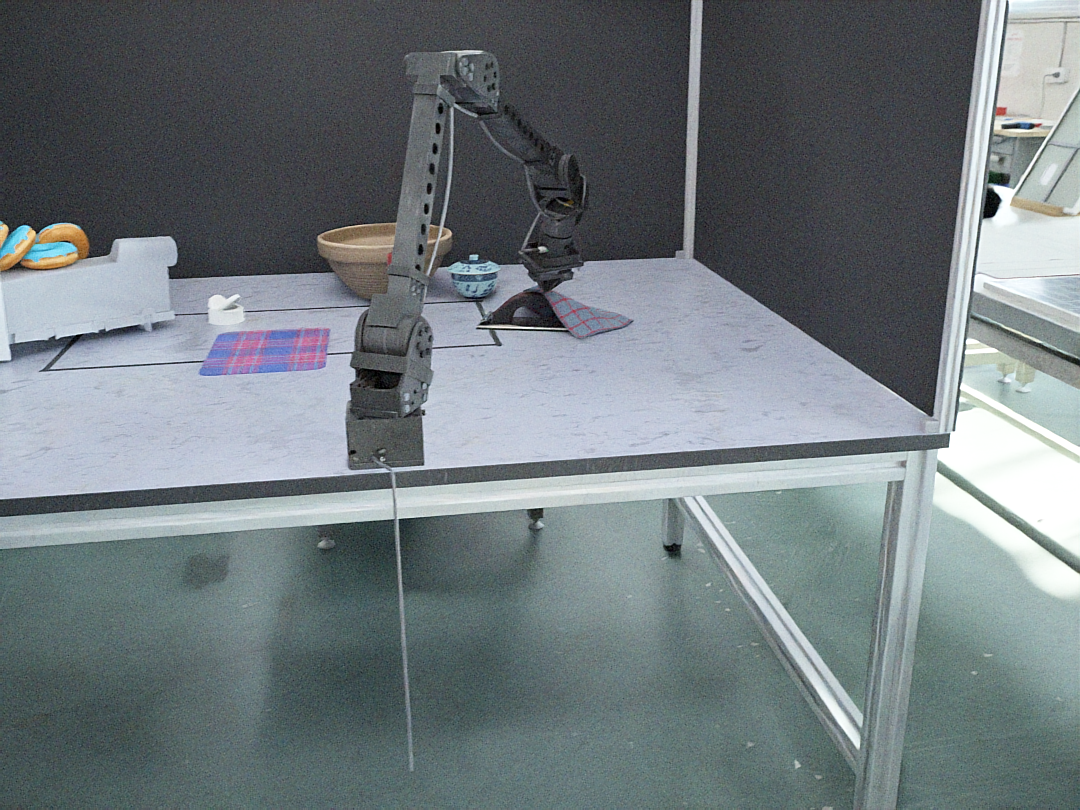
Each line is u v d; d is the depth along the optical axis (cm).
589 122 247.5
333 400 160.9
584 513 305.1
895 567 152.1
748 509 306.5
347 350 186.6
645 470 140.8
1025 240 311.2
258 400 161.2
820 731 208.6
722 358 179.5
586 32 240.8
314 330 199.1
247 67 232.0
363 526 298.6
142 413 156.2
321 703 219.2
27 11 221.8
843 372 171.4
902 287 156.5
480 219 250.8
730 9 222.6
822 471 146.3
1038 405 389.0
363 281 217.8
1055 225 334.6
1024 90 693.3
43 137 230.2
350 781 196.0
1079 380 220.1
